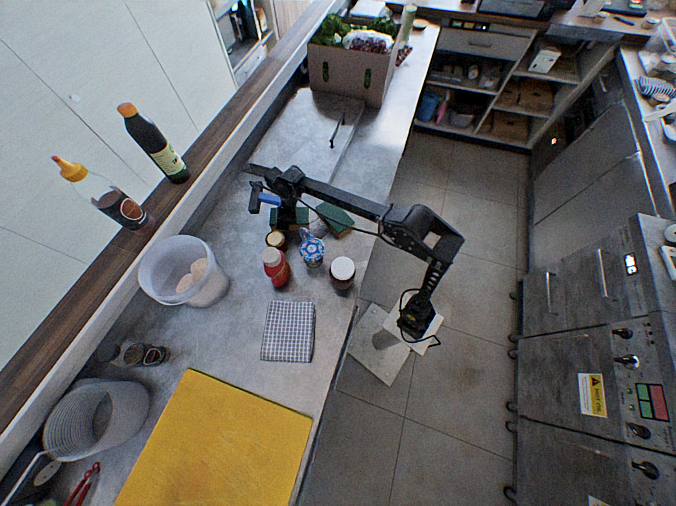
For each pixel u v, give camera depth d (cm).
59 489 60.9
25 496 55.8
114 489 60.7
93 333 64.4
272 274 71.6
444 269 49.9
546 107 195.8
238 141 97.8
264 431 63.8
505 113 230.6
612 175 127.2
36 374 58.0
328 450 134.9
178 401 67.1
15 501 54.1
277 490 58.6
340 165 107.6
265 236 92.2
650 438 72.4
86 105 122.9
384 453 134.0
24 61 99.9
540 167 194.0
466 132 228.9
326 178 97.7
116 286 67.6
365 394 146.5
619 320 91.8
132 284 71.2
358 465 131.9
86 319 63.6
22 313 123.1
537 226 174.3
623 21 149.0
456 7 161.8
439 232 52.9
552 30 152.3
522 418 126.9
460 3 164.2
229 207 98.5
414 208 50.7
